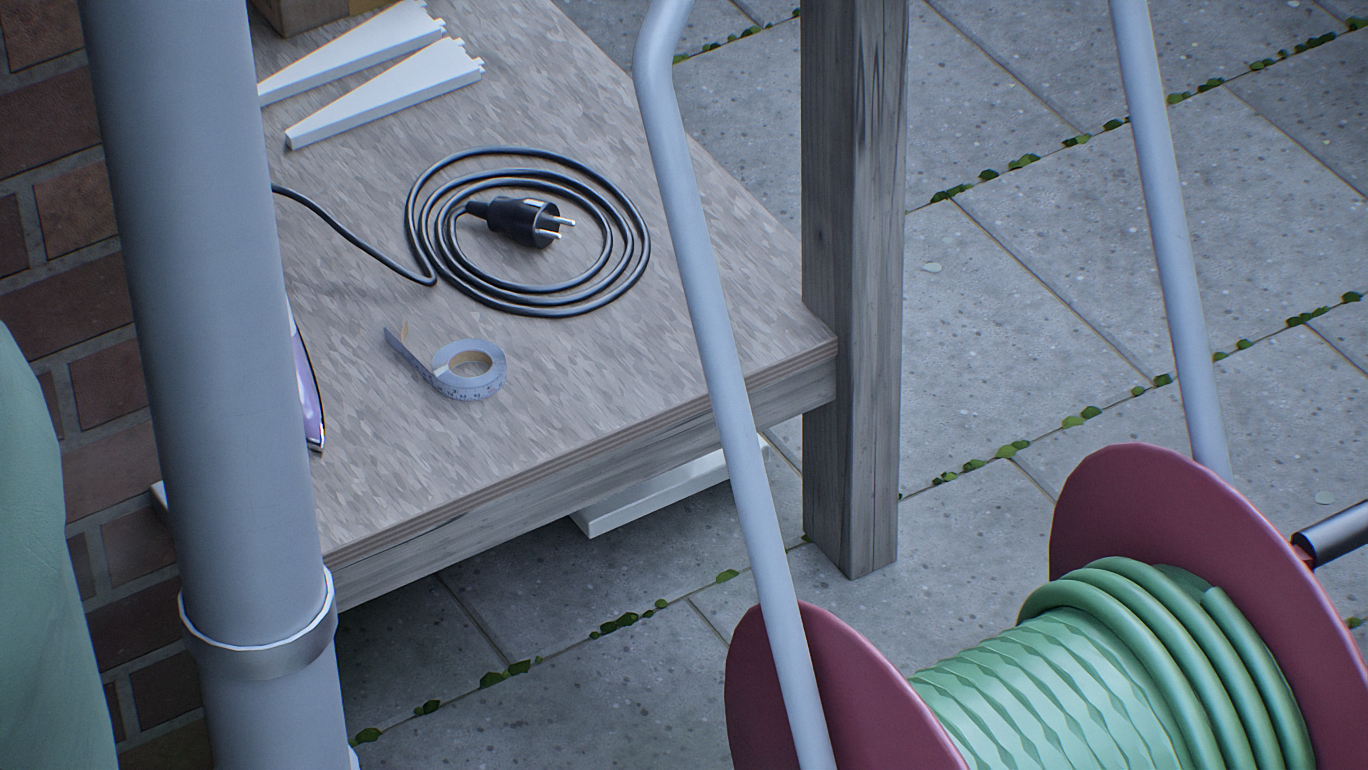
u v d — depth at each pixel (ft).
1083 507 7.101
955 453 8.990
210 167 5.481
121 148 5.477
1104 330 9.334
